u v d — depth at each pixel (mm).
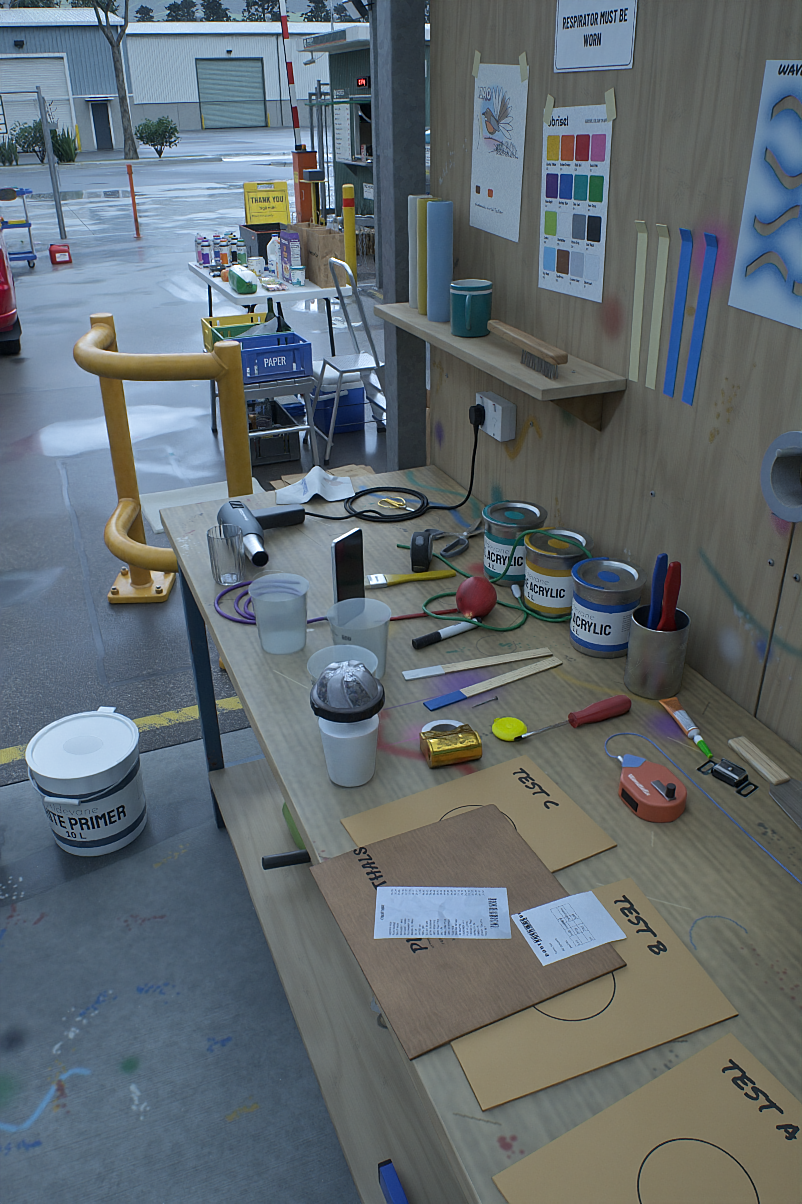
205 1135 1718
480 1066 864
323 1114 1754
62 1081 1816
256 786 2307
